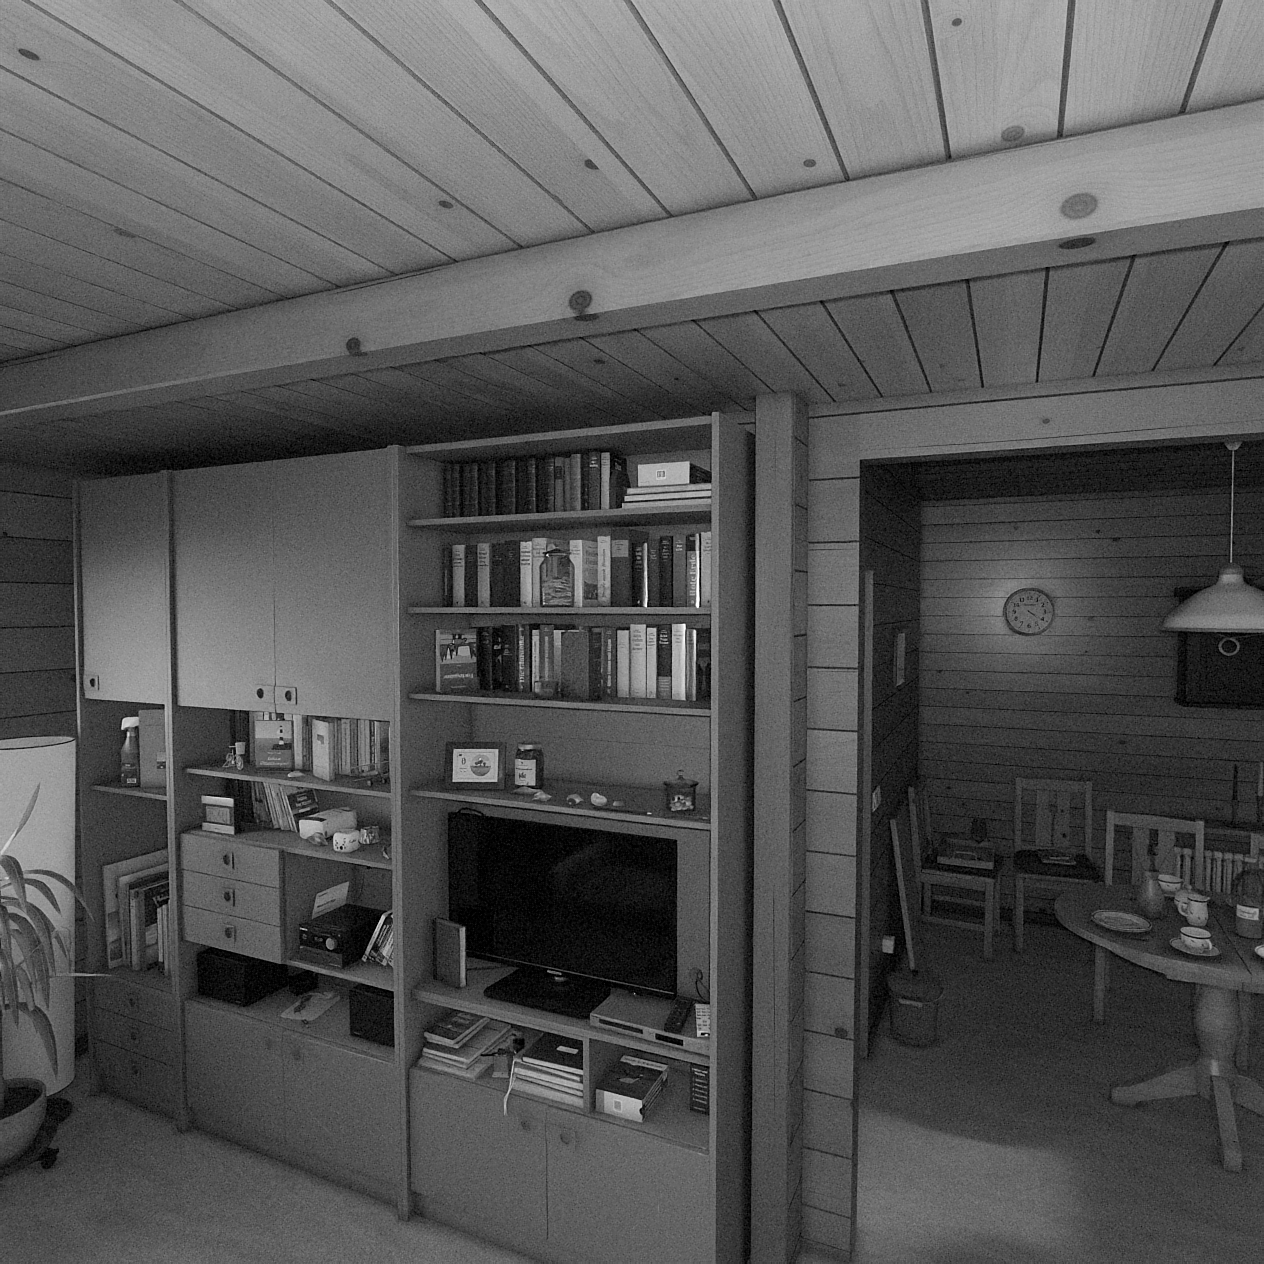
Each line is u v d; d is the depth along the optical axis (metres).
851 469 2.254
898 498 4.069
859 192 1.064
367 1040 2.629
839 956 2.309
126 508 2.926
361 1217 2.494
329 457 2.522
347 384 2.074
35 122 0.936
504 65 0.846
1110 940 2.813
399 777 2.429
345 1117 2.585
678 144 0.994
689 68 0.852
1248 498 4.335
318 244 1.268
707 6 0.762
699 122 0.948
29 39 0.796
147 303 1.510
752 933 2.310
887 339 1.726
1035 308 1.541
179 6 0.756
